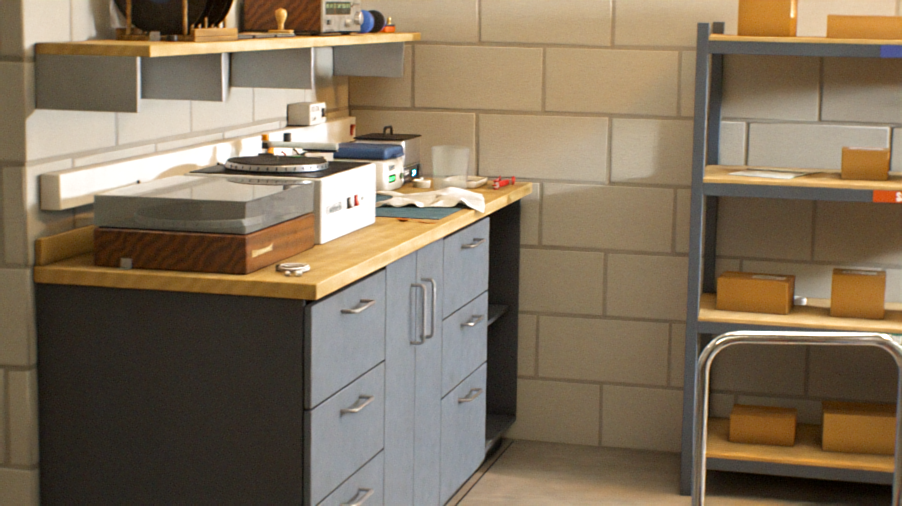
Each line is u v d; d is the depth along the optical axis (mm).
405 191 5265
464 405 4900
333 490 3761
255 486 3624
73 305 3674
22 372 3697
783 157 5434
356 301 3836
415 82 5709
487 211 4987
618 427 5696
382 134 5592
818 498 5170
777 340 3288
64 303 3679
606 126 5567
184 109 4434
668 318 5602
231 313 3583
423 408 4456
